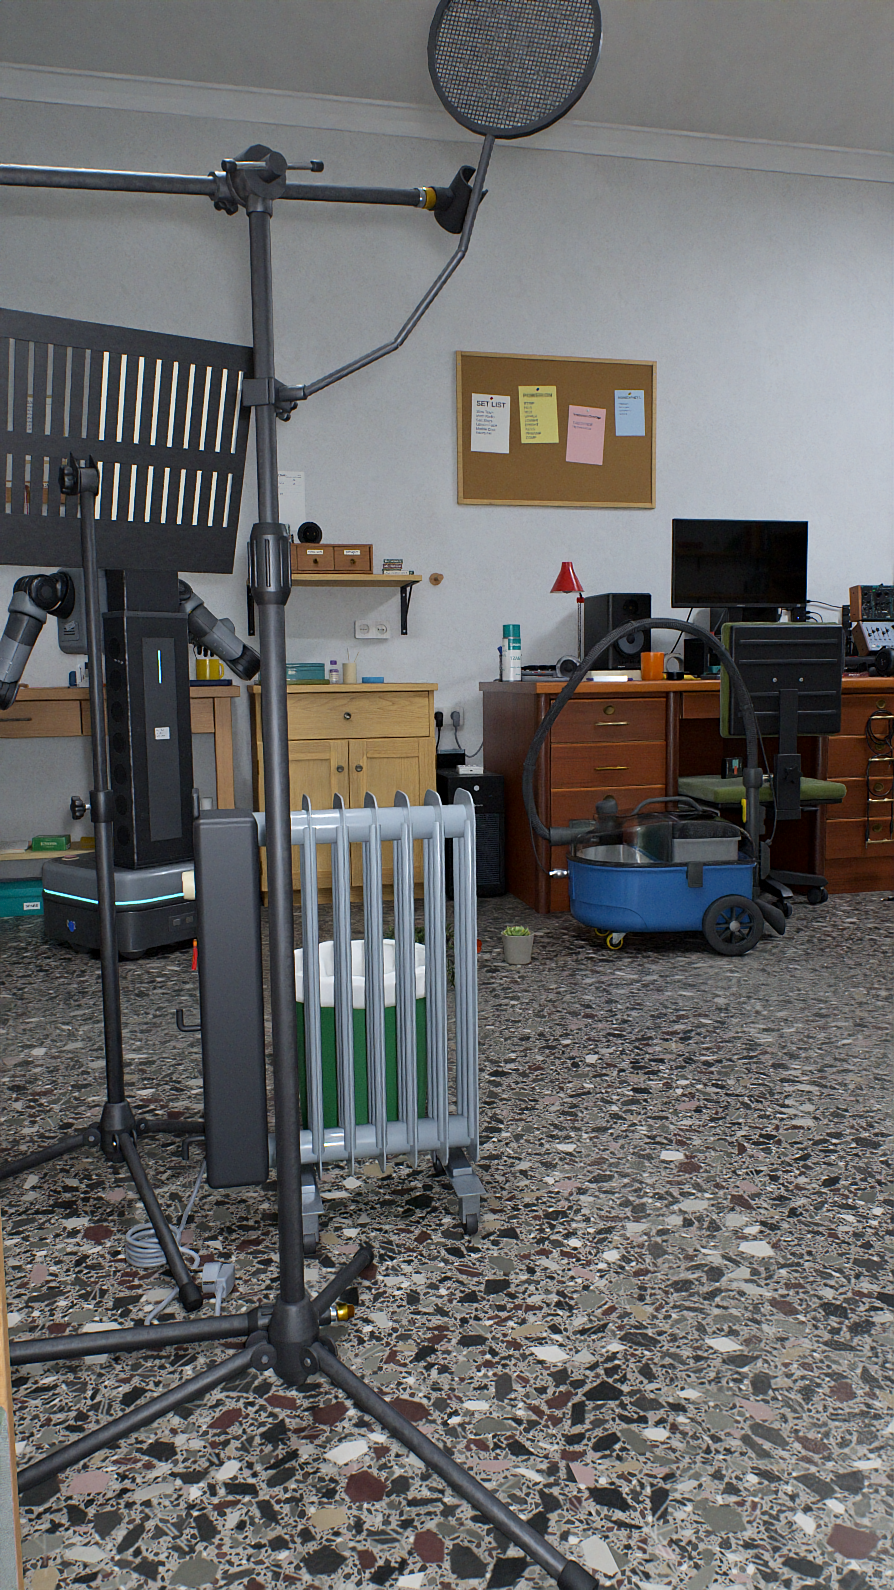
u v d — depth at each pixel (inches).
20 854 146.82
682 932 131.66
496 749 161.02
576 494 169.84
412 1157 62.90
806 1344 51.03
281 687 41.43
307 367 159.50
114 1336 50.21
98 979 114.39
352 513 163.10
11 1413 33.50
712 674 149.21
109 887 62.02
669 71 148.47
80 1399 47.80
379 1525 40.51
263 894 151.08
